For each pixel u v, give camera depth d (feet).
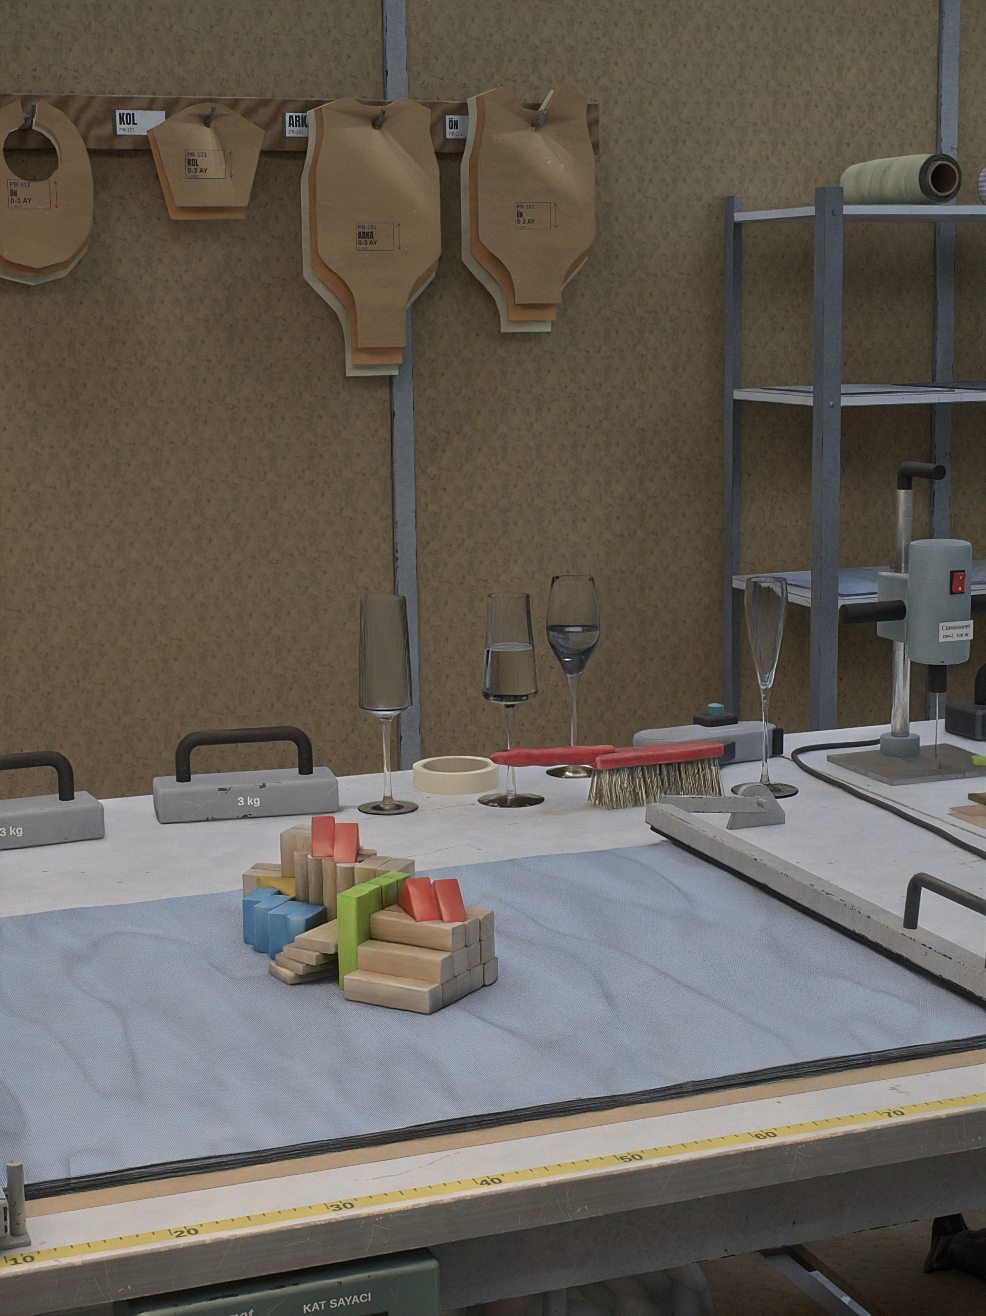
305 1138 4.735
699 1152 4.713
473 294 12.922
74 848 7.401
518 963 5.952
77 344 12.131
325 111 12.026
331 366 12.676
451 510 13.082
